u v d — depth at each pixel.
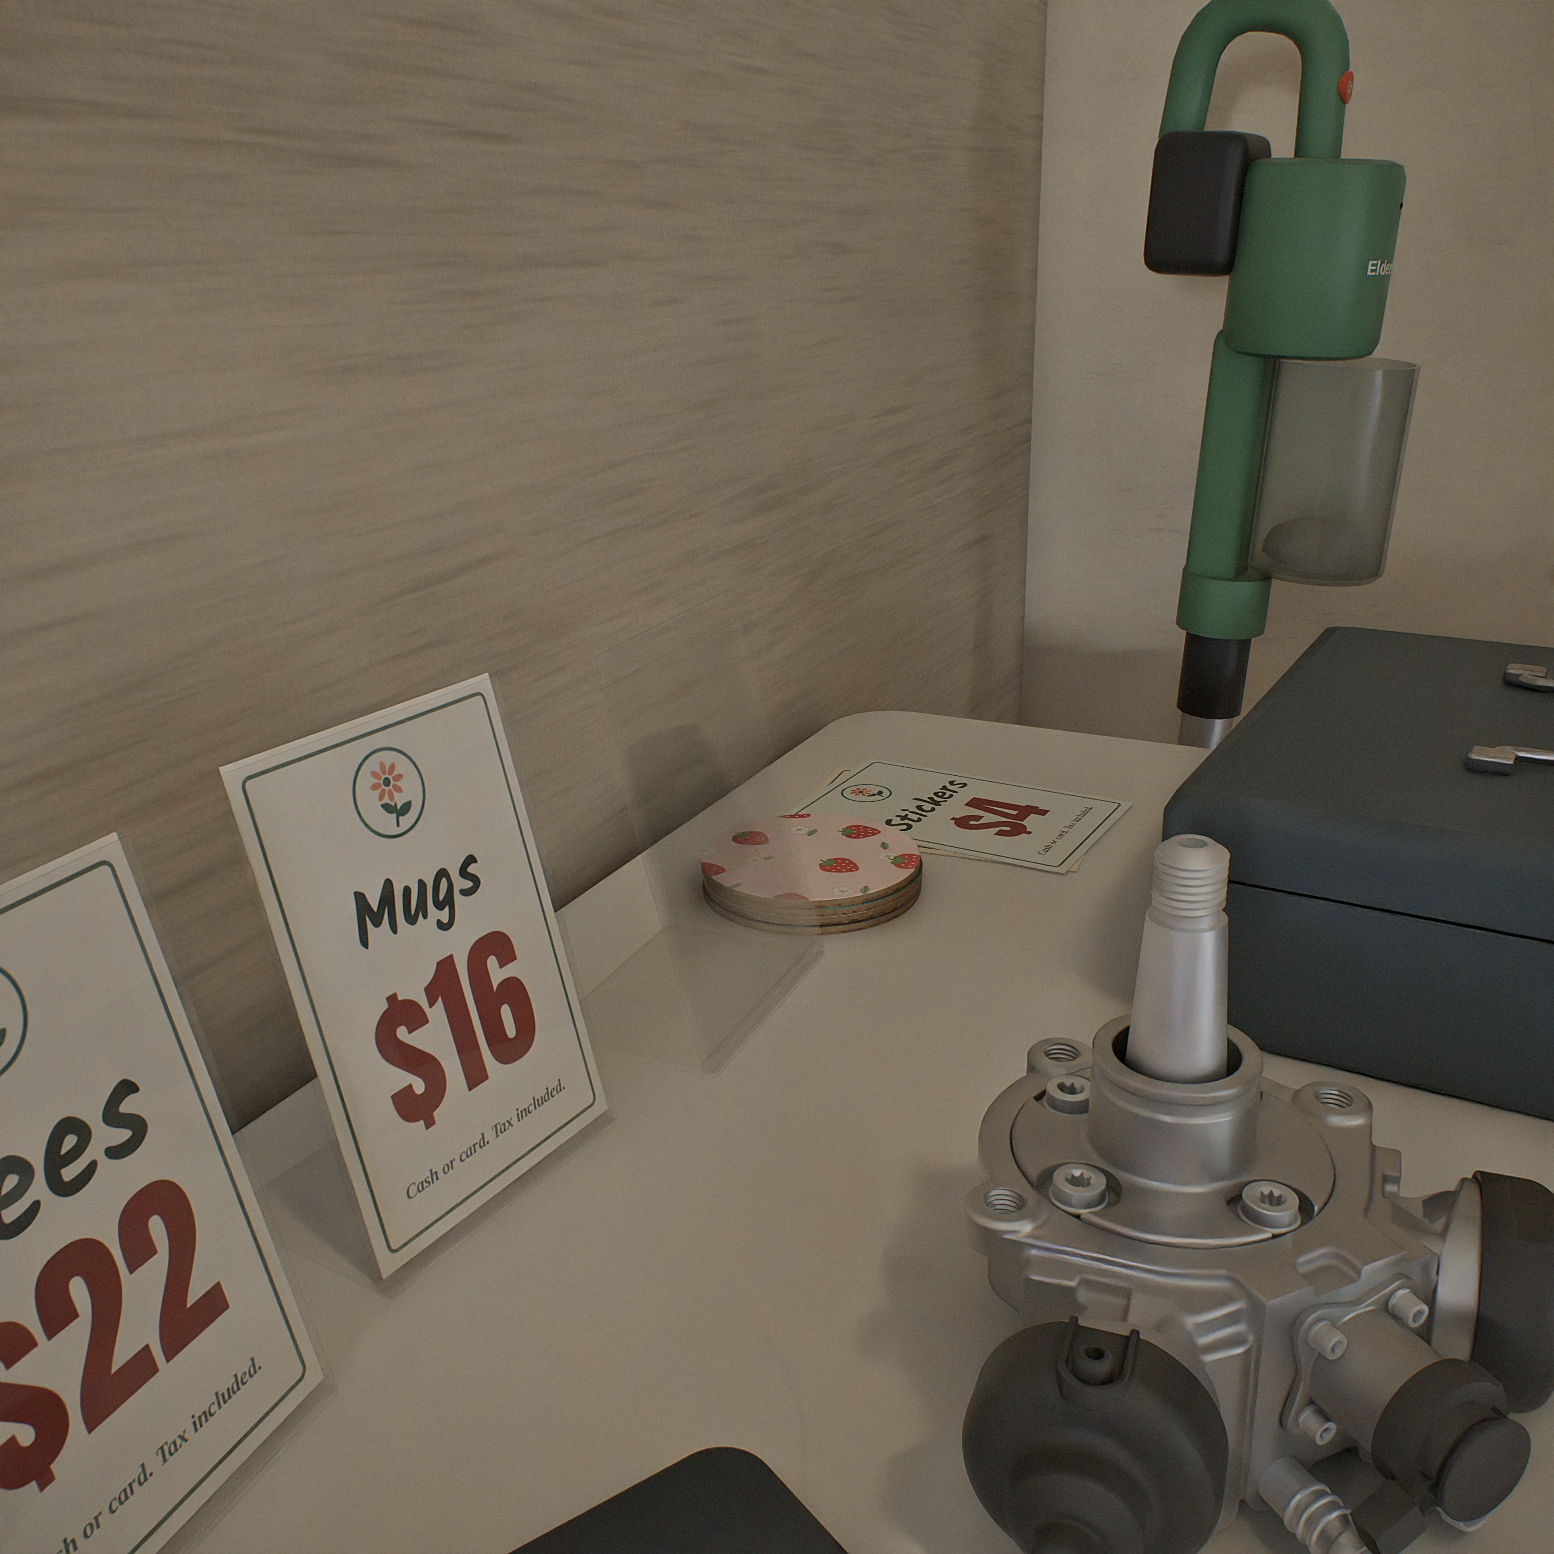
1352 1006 0.514
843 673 0.973
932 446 1.062
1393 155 1.084
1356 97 1.083
